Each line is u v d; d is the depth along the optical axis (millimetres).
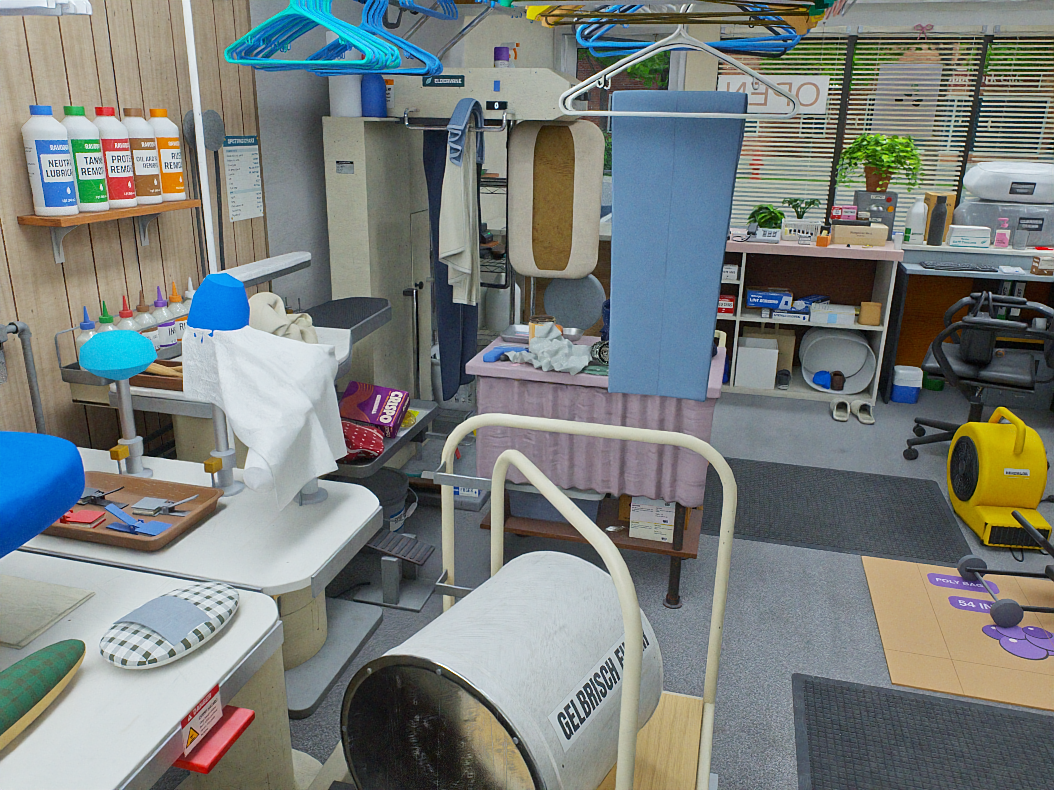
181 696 1072
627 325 1656
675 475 2483
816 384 4753
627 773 1177
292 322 2231
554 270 3380
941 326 4966
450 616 1339
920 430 4133
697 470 2444
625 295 1638
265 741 1695
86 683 1093
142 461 1837
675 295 1613
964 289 4873
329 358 1637
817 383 4718
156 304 2128
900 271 4555
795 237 4583
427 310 3665
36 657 1048
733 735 2103
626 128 1540
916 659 2404
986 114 5815
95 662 1135
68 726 1016
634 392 1695
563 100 1508
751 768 1997
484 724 1160
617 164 1566
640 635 1112
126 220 2183
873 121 6022
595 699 1269
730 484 1551
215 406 1636
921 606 2669
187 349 1573
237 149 2618
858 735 2103
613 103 1541
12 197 1839
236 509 1624
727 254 5086
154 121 2154
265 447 1418
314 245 3151
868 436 4139
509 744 1143
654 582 2793
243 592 1307
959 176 6060
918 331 5008
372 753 1308
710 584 2787
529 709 1164
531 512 2829
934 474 3703
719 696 2245
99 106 2056
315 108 3060
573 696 1236
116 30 2086
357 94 2923
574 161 3230
